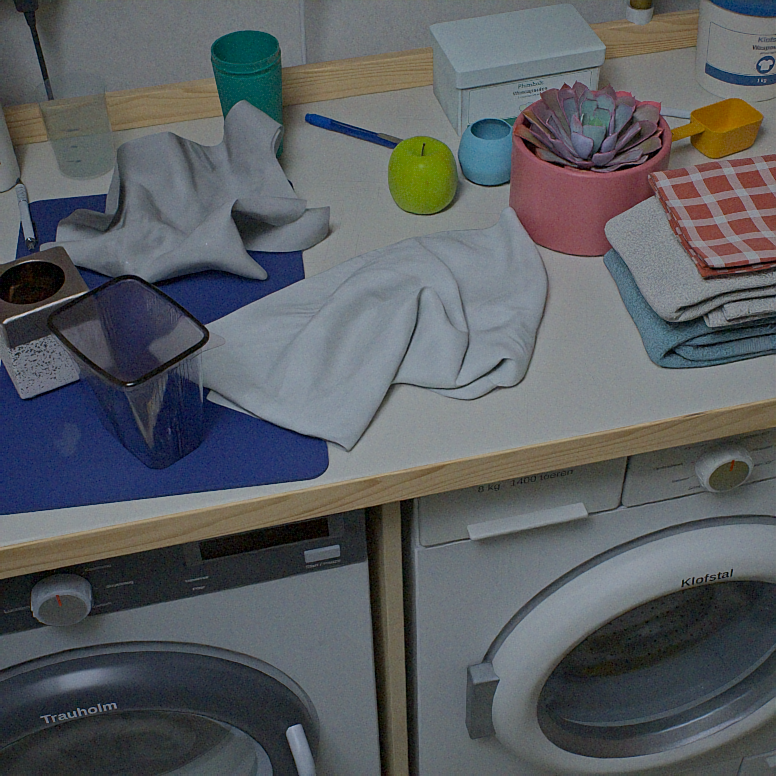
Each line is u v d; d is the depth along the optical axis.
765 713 1.535
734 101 1.407
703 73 1.482
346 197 1.354
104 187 1.380
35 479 1.063
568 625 1.301
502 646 1.360
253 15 1.472
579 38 1.411
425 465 1.070
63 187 1.382
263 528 1.140
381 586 1.280
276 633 1.263
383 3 1.500
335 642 1.298
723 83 1.464
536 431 1.094
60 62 1.456
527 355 1.146
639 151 1.223
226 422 1.106
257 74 1.313
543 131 1.260
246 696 1.259
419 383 1.125
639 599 1.289
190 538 1.060
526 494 1.197
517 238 1.251
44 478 1.064
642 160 1.218
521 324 1.162
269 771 1.373
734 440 1.214
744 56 1.426
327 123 1.443
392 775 1.536
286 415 1.082
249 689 1.263
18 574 1.041
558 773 1.520
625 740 1.542
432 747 1.494
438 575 1.260
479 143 1.325
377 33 1.526
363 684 1.365
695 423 1.112
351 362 1.134
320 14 1.491
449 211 1.331
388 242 1.295
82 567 1.120
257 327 1.182
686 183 1.158
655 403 1.115
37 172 1.404
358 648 1.315
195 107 1.463
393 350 1.119
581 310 1.210
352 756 1.465
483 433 1.094
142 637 1.217
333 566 1.205
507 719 1.400
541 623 1.315
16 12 1.403
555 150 1.251
